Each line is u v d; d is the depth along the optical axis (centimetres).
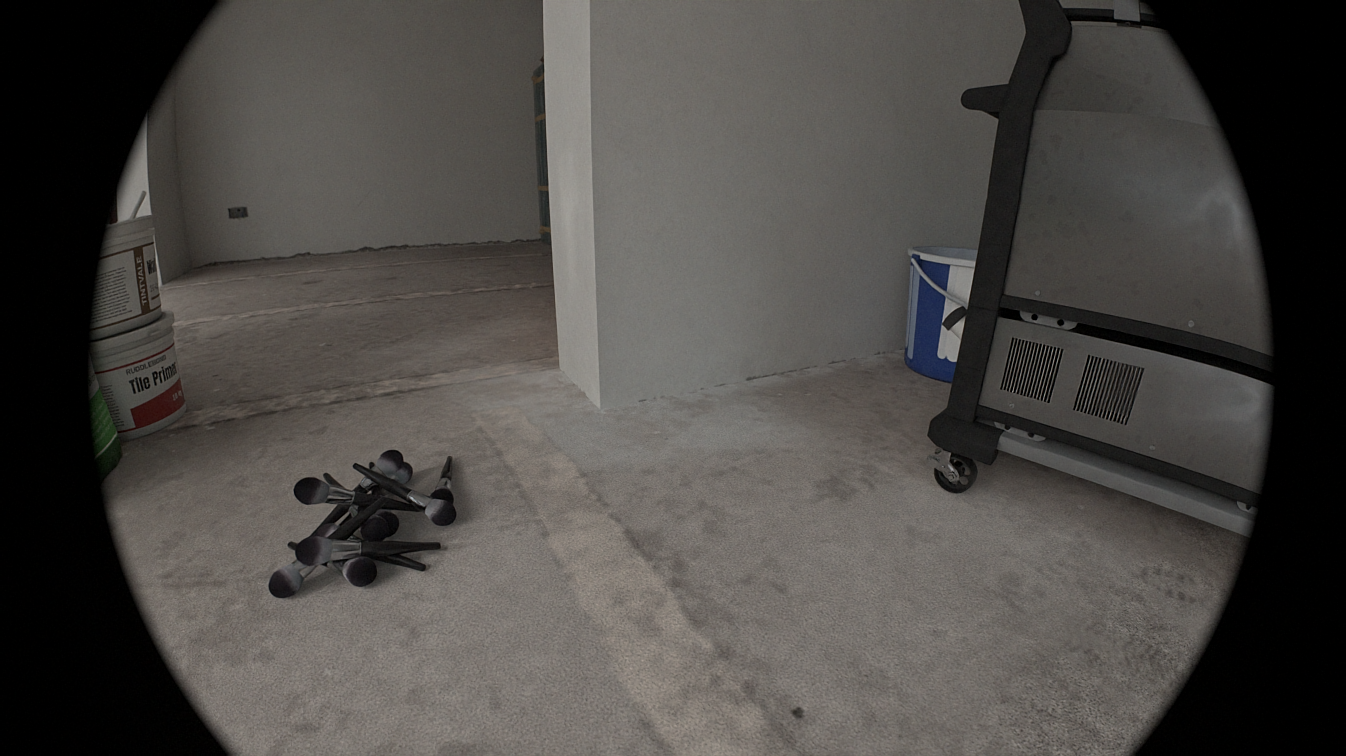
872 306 160.1
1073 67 65.9
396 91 370.0
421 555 73.0
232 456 95.8
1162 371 65.7
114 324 90.4
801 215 134.9
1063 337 74.9
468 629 60.9
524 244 443.3
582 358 129.0
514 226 448.0
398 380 137.9
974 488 93.0
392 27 353.5
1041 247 74.5
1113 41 61.4
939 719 50.1
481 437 108.4
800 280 141.8
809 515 85.1
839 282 149.6
